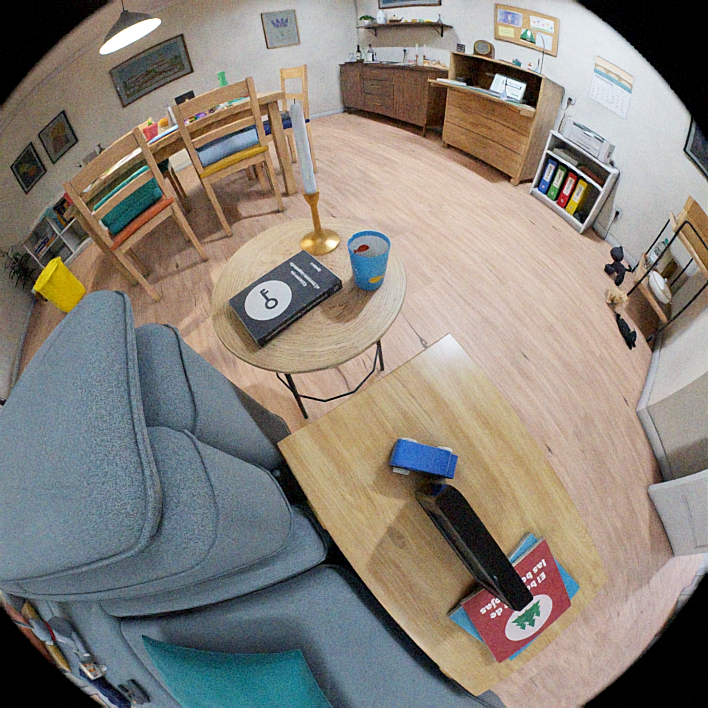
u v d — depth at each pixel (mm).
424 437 429
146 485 132
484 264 1171
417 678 215
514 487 367
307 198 434
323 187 1589
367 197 1487
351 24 1427
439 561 329
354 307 464
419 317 1055
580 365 887
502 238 1262
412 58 1551
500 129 1294
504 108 1110
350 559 346
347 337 438
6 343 1047
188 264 1358
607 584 382
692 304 484
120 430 139
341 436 443
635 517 495
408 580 319
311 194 423
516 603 166
